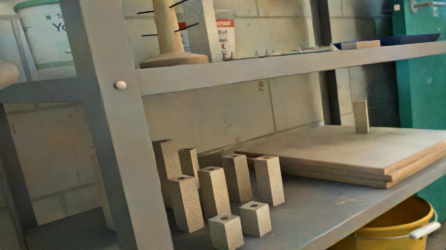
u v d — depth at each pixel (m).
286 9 1.152
